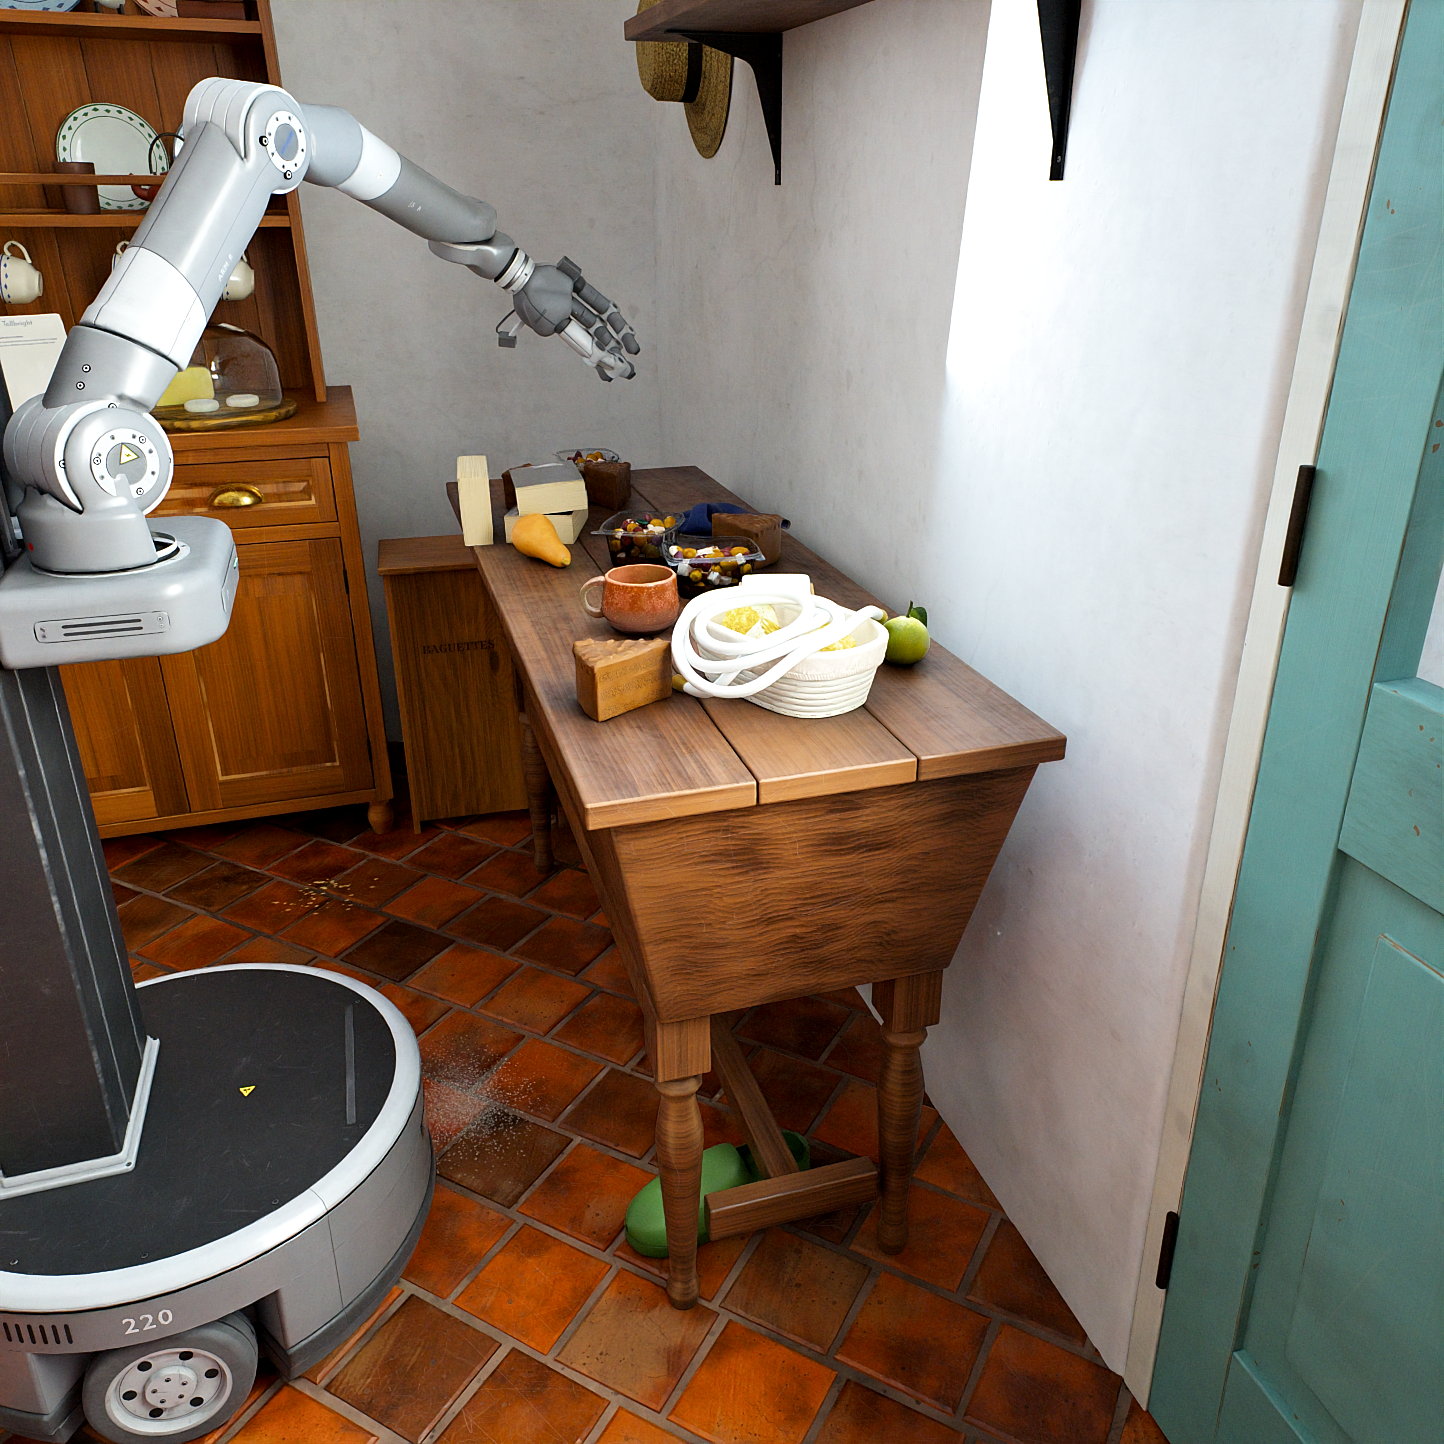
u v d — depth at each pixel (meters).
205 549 1.314
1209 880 1.183
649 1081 1.950
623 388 2.990
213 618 1.259
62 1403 1.357
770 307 2.164
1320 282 0.964
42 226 2.327
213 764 2.518
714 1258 1.629
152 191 2.398
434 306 2.794
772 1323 1.538
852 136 1.750
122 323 1.208
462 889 2.488
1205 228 1.075
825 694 1.260
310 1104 1.526
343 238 2.689
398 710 3.131
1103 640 1.297
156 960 2.273
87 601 1.191
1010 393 1.418
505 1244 1.657
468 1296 1.580
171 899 2.474
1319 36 0.936
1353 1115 1.050
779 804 1.201
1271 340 1.015
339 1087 1.554
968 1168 1.775
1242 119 1.019
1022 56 1.316
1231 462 1.077
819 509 2.053
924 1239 1.656
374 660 2.533
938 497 1.625
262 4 2.293
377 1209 1.472
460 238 1.634
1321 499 0.988
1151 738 1.237
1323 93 0.939
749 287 2.260
